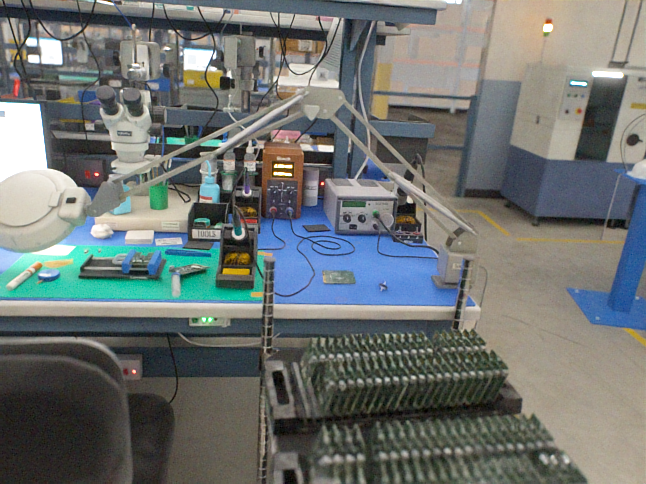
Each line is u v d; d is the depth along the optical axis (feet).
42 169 4.134
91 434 2.222
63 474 2.258
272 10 4.784
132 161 4.543
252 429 6.705
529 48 16.818
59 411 2.124
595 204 15.568
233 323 3.934
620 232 15.796
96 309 3.645
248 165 5.580
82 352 2.384
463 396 3.172
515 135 16.802
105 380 2.332
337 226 5.243
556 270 12.552
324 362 3.306
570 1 16.431
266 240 5.012
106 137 6.516
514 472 2.429
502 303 10.657
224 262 4.265
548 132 14.879
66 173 6.049
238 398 7.265
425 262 4.763
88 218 5.250
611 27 16.846
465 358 3.242
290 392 3.112
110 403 2.316
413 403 3.096
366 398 3.102
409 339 3.415
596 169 15.179
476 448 2.531
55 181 4.058
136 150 4.483
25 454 2.148
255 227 4.234
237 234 4.085
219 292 3.906
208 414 6.914
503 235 14.764
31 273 3.926
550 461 2.447
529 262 12.927
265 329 3.598
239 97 7.287
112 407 2.320
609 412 7.539
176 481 5.840
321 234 5.278
